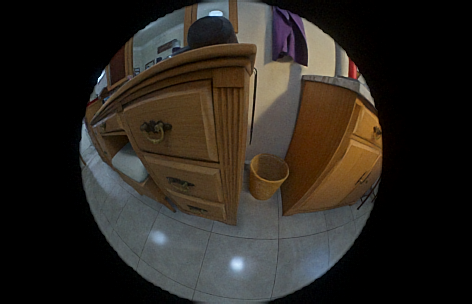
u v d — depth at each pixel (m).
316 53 0.273
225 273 0.316
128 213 0.501
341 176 0.281
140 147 0.243
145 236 0.410
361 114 0.126
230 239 0.492
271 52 0.366
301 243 0.402
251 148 0.793
